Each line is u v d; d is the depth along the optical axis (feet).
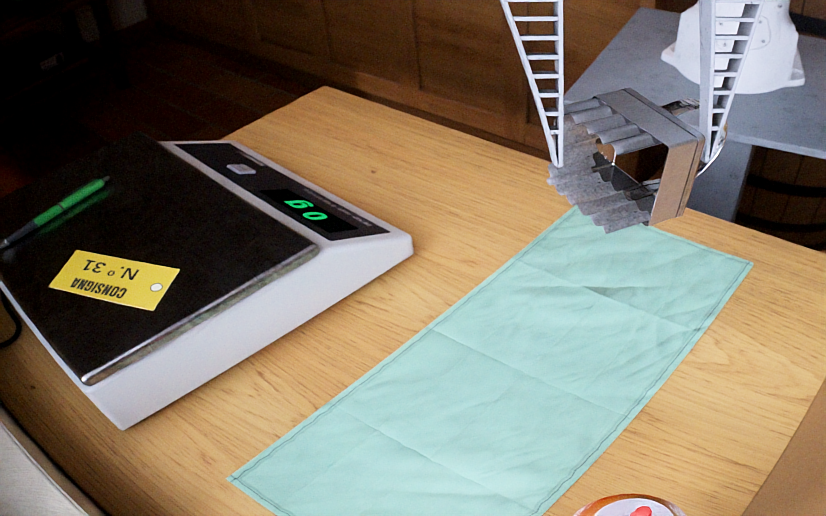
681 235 2.270
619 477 1.493
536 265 2.170
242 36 8.668
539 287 2.087
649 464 1.521
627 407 1.685
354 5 7.235
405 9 6.787
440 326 1.960
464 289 2.092
